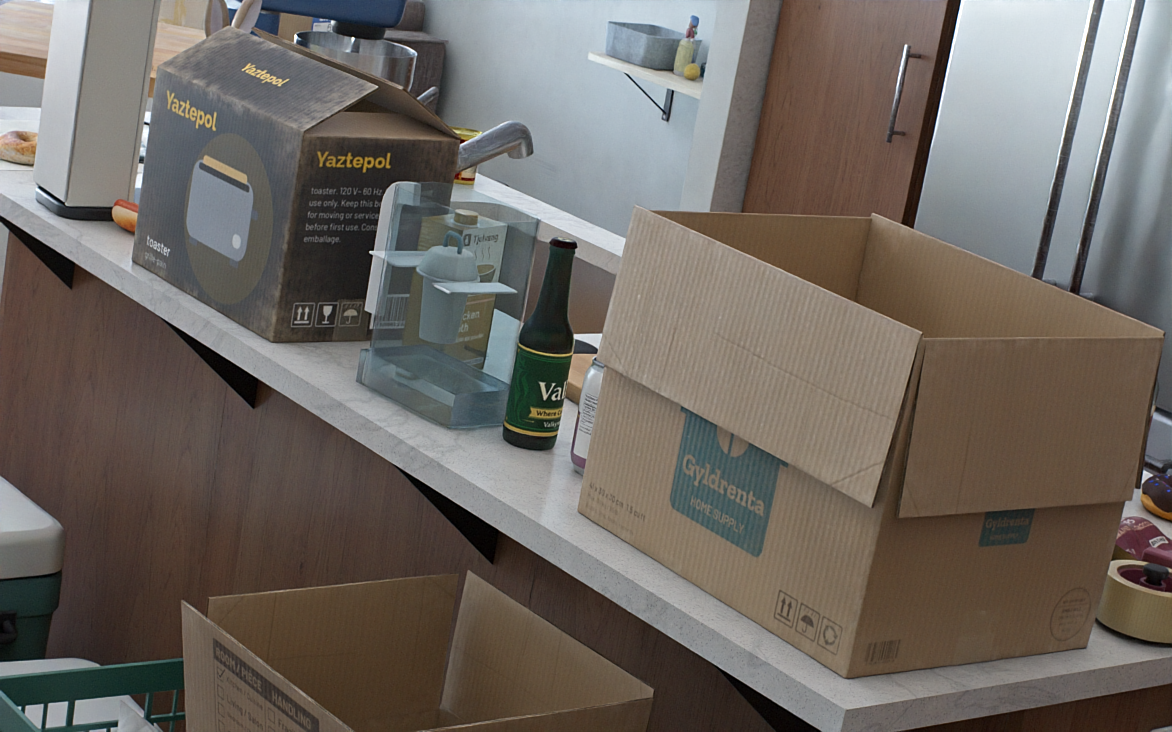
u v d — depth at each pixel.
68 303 3.822
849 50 5.061
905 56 4.878
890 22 4.966
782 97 5.224
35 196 3.352
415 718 2.622
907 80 4.934
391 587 2.550
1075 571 2.293
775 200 5.252
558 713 2.291
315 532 3.269
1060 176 4.327
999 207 4.518
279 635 2.475
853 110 5.058
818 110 5.139
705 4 6.342
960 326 2.474
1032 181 4.453
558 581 2.857
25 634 3.534
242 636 2.446
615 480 2.418
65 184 3.262
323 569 3.256
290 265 2.848
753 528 2.251
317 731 2.211
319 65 2.934
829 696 2.110
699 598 2.291
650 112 6.528
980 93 4.545
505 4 7.017
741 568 2.266
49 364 3.881
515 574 2.922
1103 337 2.211
